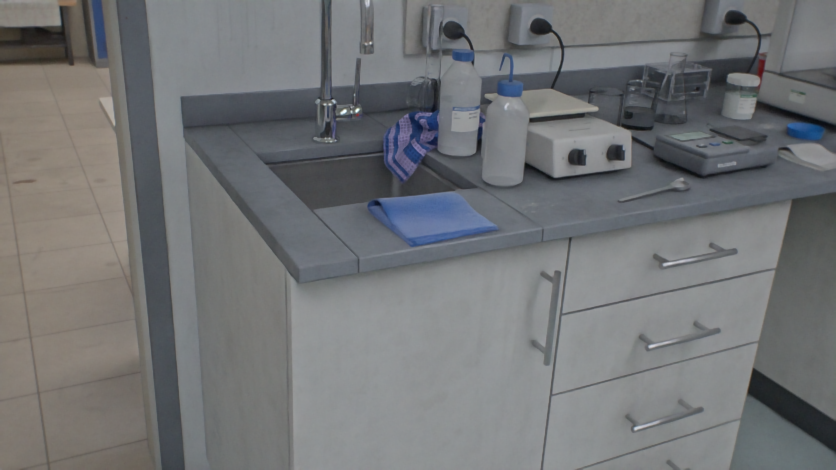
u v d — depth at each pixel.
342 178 1.608
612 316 1.448
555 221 1.272
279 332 1.214
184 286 1.788
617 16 2.015
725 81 2.252
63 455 2.105
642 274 1.442
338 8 1.710
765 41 2.285
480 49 1.879
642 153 1.618
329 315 1.183
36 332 2.643
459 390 1.351
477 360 1.344
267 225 1.209
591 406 1.512
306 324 1.171
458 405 1.363
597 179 1.463
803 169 1.565
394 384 1.285
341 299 1.182
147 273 1.727
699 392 1.641
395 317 1.237
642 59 2.117
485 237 1.206
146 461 2.095
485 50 1.888
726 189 1.442
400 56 1.812
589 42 2.006
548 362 1.356
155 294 1.753
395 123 1.741
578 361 1.452
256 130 1.649
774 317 2.346
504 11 1.870
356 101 1.601
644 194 1.385
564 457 1.532
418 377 1.301
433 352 1.296
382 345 1.246
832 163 1.582
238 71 1.666
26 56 6.208
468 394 1.363
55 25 5.920
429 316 1.265
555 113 1.510
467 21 1.838
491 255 1.275
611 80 2.076
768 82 1.954
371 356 1.244
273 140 1.593
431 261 1.228
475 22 1.848
